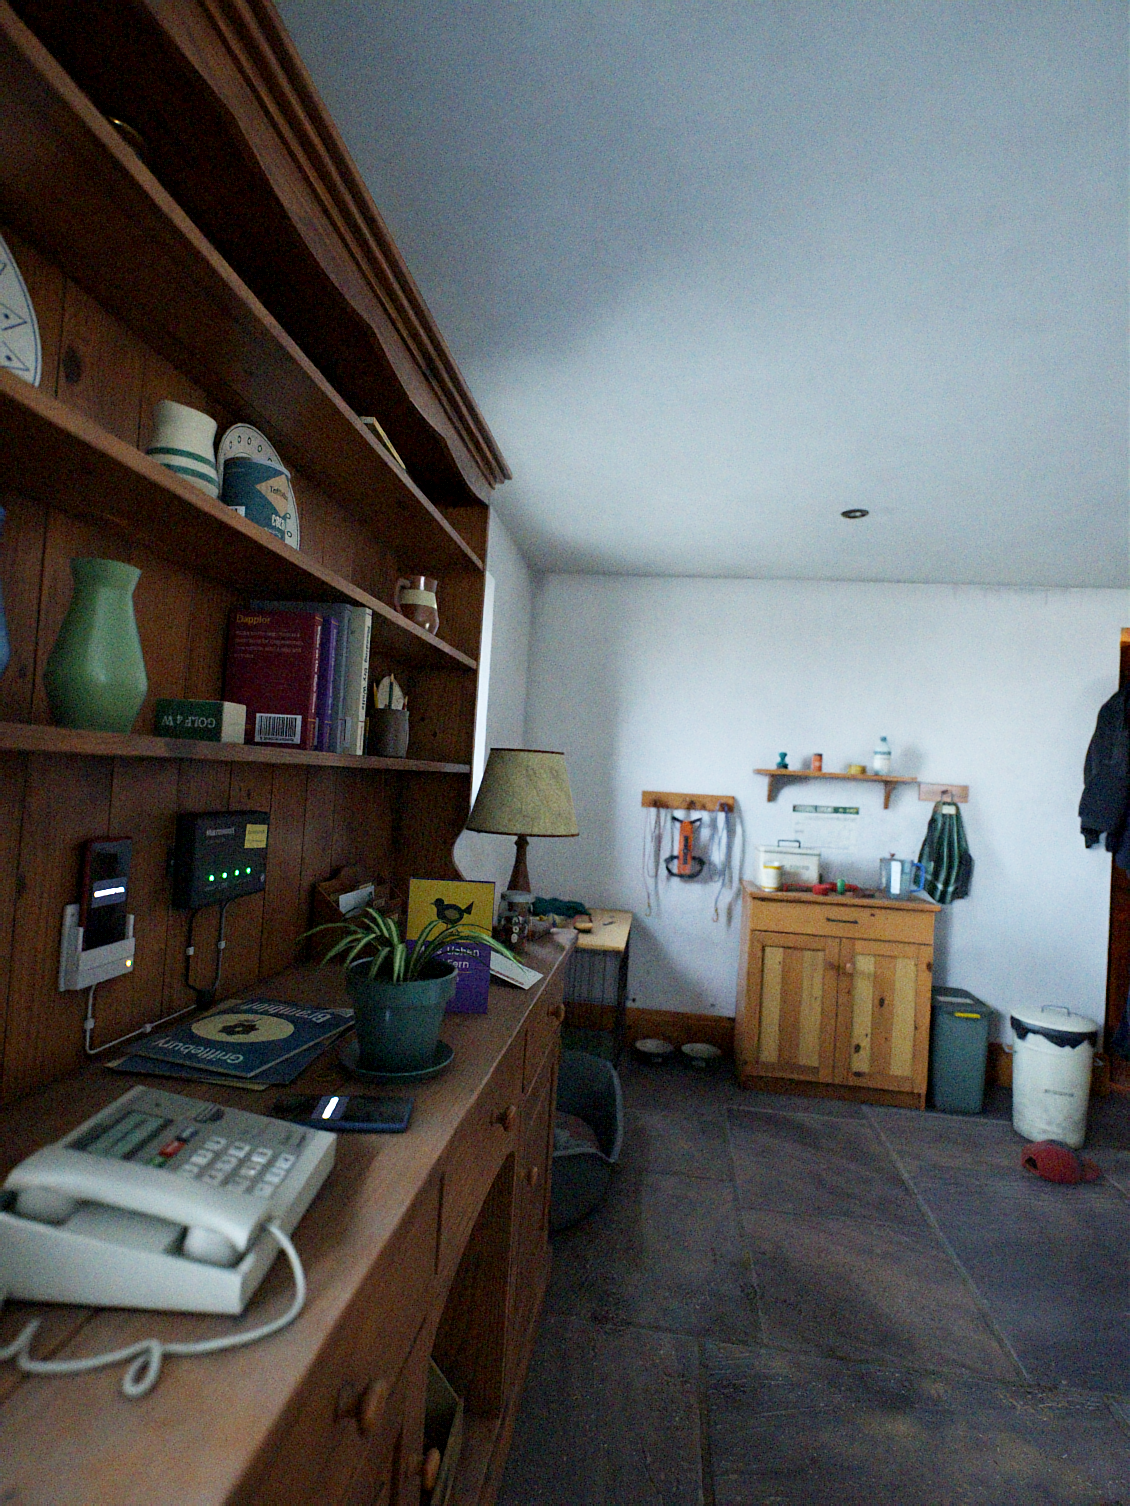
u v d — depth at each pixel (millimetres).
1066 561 3087
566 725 3713
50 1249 521
